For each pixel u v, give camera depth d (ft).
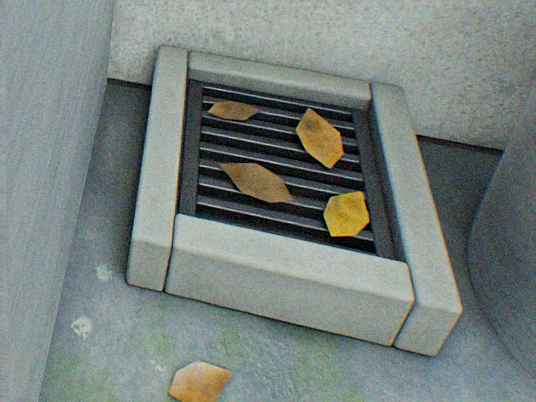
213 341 2.382
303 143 2.773
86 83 2.352
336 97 2.979
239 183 2.618
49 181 1.740
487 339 2.405
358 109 2.964
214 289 2.426
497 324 2.412
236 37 3.105
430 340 2.299
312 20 2.967
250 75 3.036
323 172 2.693
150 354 2.343
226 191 2.624
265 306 2.409
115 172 2.948
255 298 2.399
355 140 2.824
